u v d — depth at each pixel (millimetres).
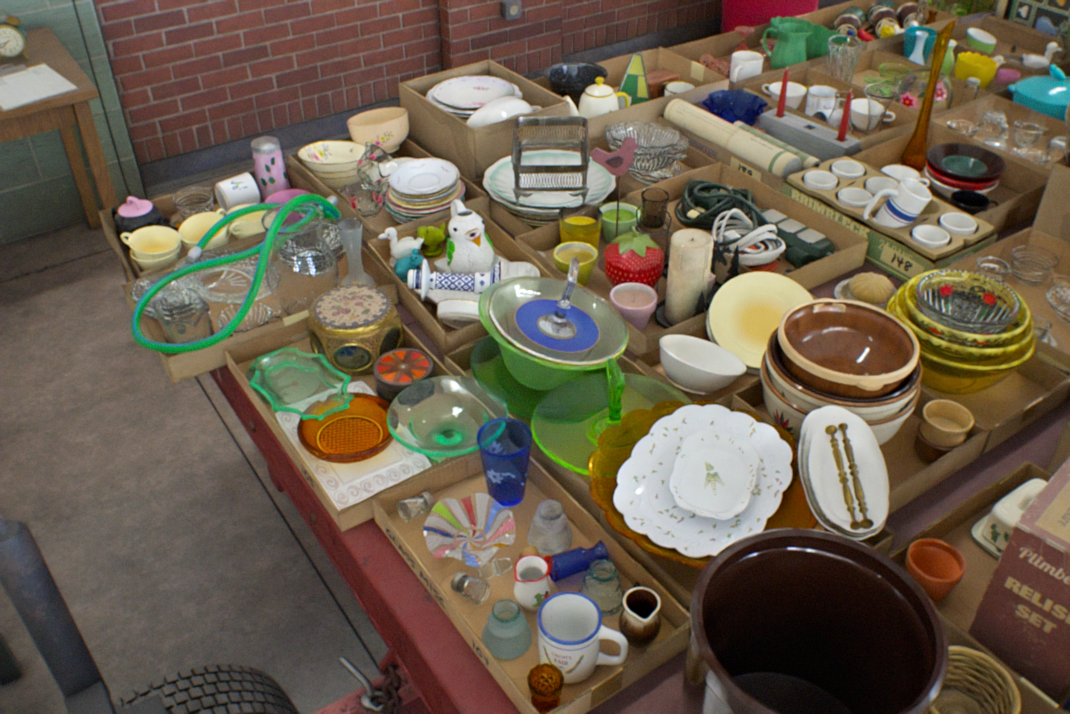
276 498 2533
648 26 4968
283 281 1909
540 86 2289
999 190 2181
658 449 1357
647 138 2380
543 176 2151
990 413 1574
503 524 1392
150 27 3595
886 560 999
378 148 2222
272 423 1532
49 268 3454
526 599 1244
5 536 1182
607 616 1262
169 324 1796
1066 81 2439
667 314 1772
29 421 2785
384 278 1852
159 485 2574
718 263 1852
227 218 1913
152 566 2351
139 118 3747
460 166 2206
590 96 2337
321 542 1502
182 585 2304
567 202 2009
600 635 1147
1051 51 2697
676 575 1315
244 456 2668
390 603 1287
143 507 2510
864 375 1477
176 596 2278
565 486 1441
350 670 1472
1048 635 1097
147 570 2341
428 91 2368
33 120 2805
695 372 1529
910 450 1506
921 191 1902
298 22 3912
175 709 1540
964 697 1146
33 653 2149
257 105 3997
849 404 1364
